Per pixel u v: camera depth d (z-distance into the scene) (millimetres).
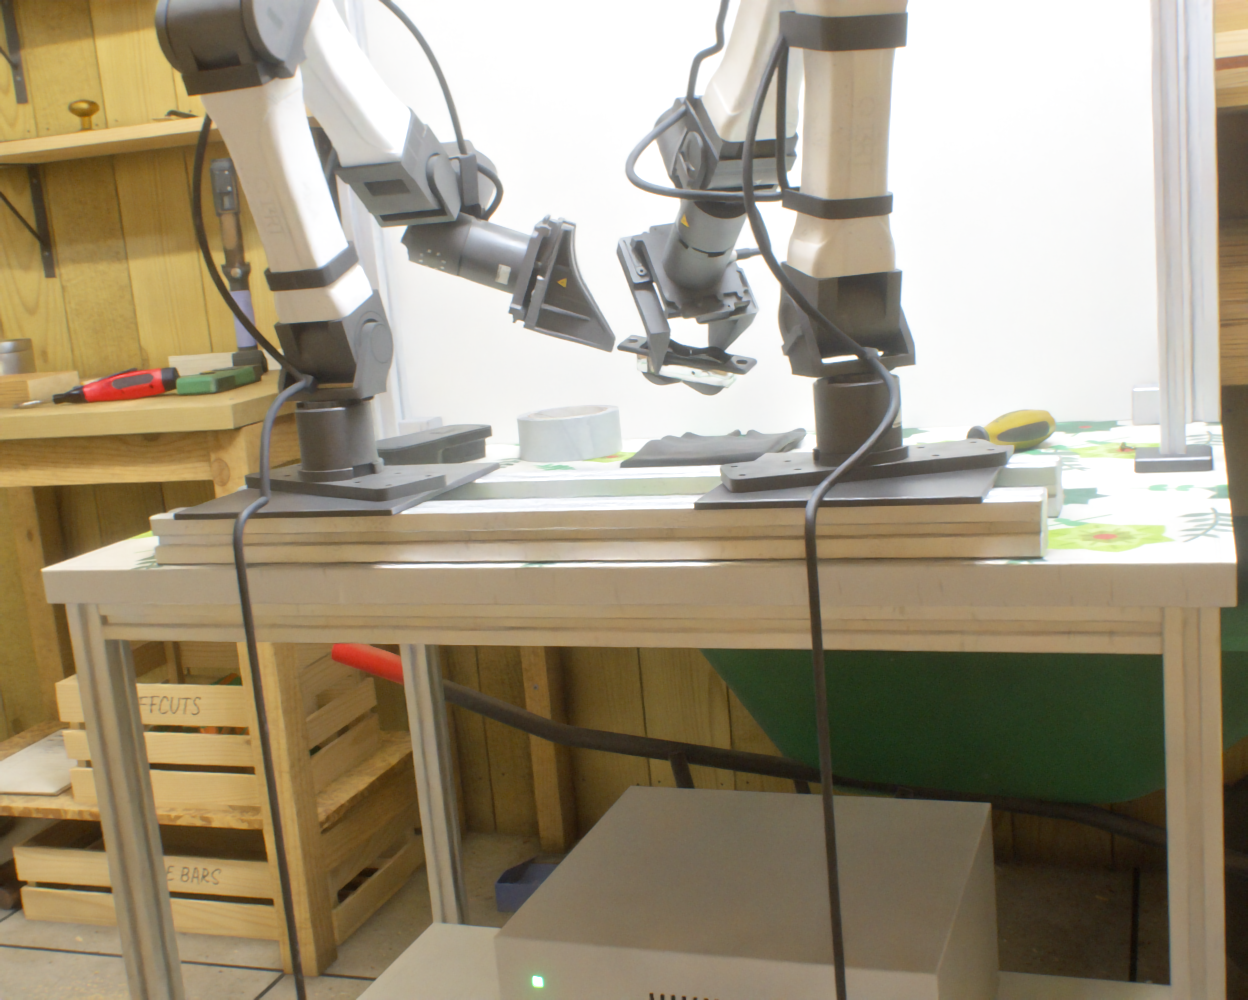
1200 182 1425
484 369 1761
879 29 1012
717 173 1207
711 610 1088
